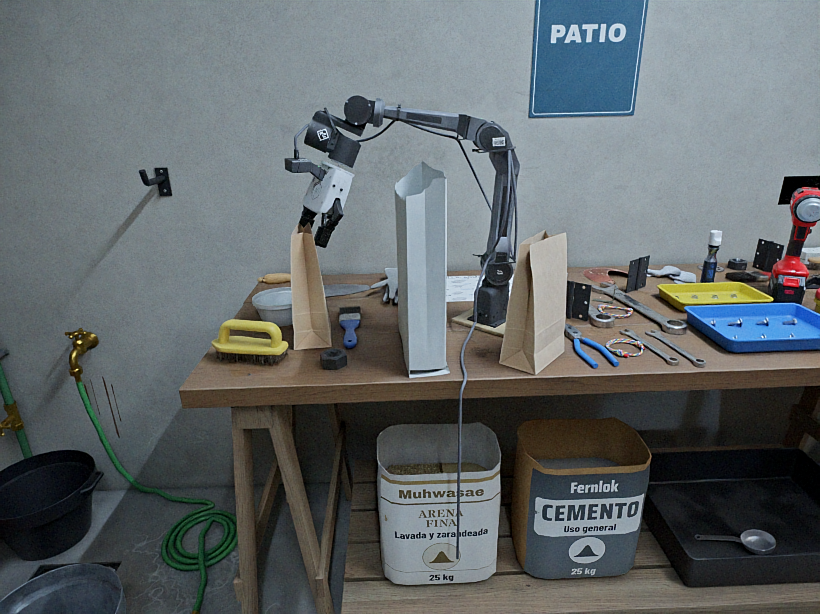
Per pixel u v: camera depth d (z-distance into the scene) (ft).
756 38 4.645
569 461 4.705
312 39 4.534
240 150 4.850
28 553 5.176
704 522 4.913
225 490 6.165
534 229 5.214
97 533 5.580
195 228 5.101
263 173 4.932
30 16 4.403
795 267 4.229
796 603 4.146
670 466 5.382
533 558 4.312
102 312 5.387
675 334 3.737
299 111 4.743
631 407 6.017
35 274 5.218
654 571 4.431
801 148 5.008
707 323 3.626
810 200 3.886
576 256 5.331
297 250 3.437
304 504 3.799
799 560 4.162
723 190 5.132
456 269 5.341
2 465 6.030
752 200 5.178
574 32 4.574
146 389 5.730
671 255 5.360
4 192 4.919
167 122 4.741
